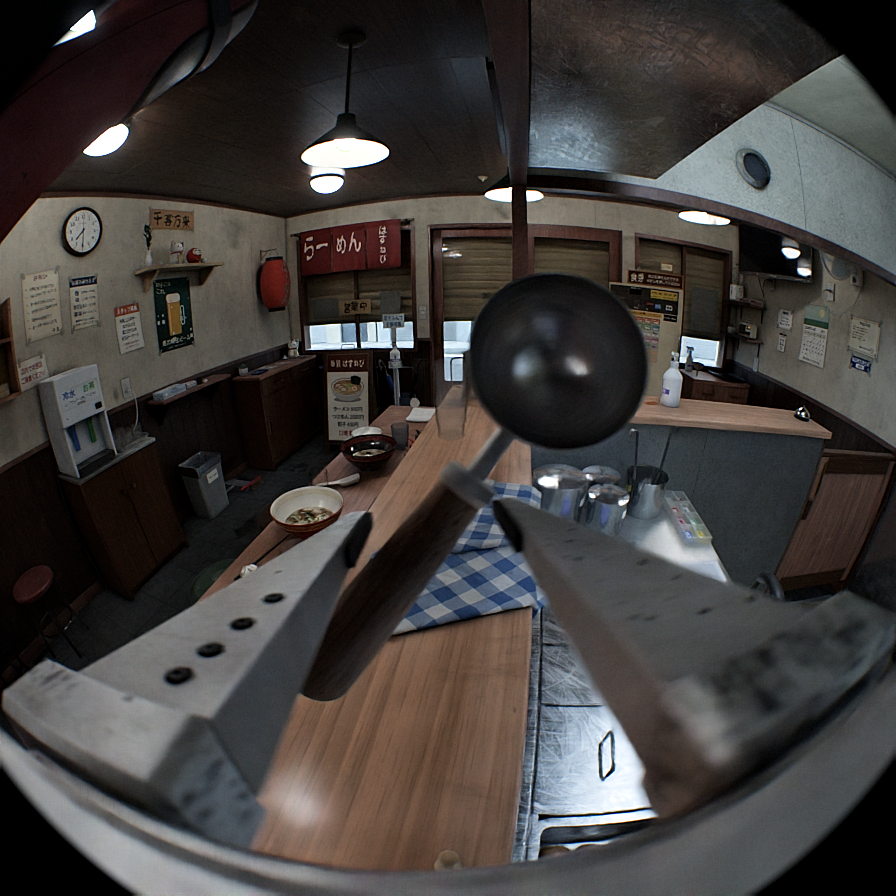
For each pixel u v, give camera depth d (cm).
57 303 122.3
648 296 256.6
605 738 34.6
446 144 182.6
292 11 51.2
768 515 124.2
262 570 6.5
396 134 164.1
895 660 63.6
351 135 78.5
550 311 11.5
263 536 98.9
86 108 6.1
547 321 11.7
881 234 65.8
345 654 9.5
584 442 10.3
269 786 22.7
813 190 73.4
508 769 26.3
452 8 59.4
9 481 100.4
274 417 316.4
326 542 8.3
